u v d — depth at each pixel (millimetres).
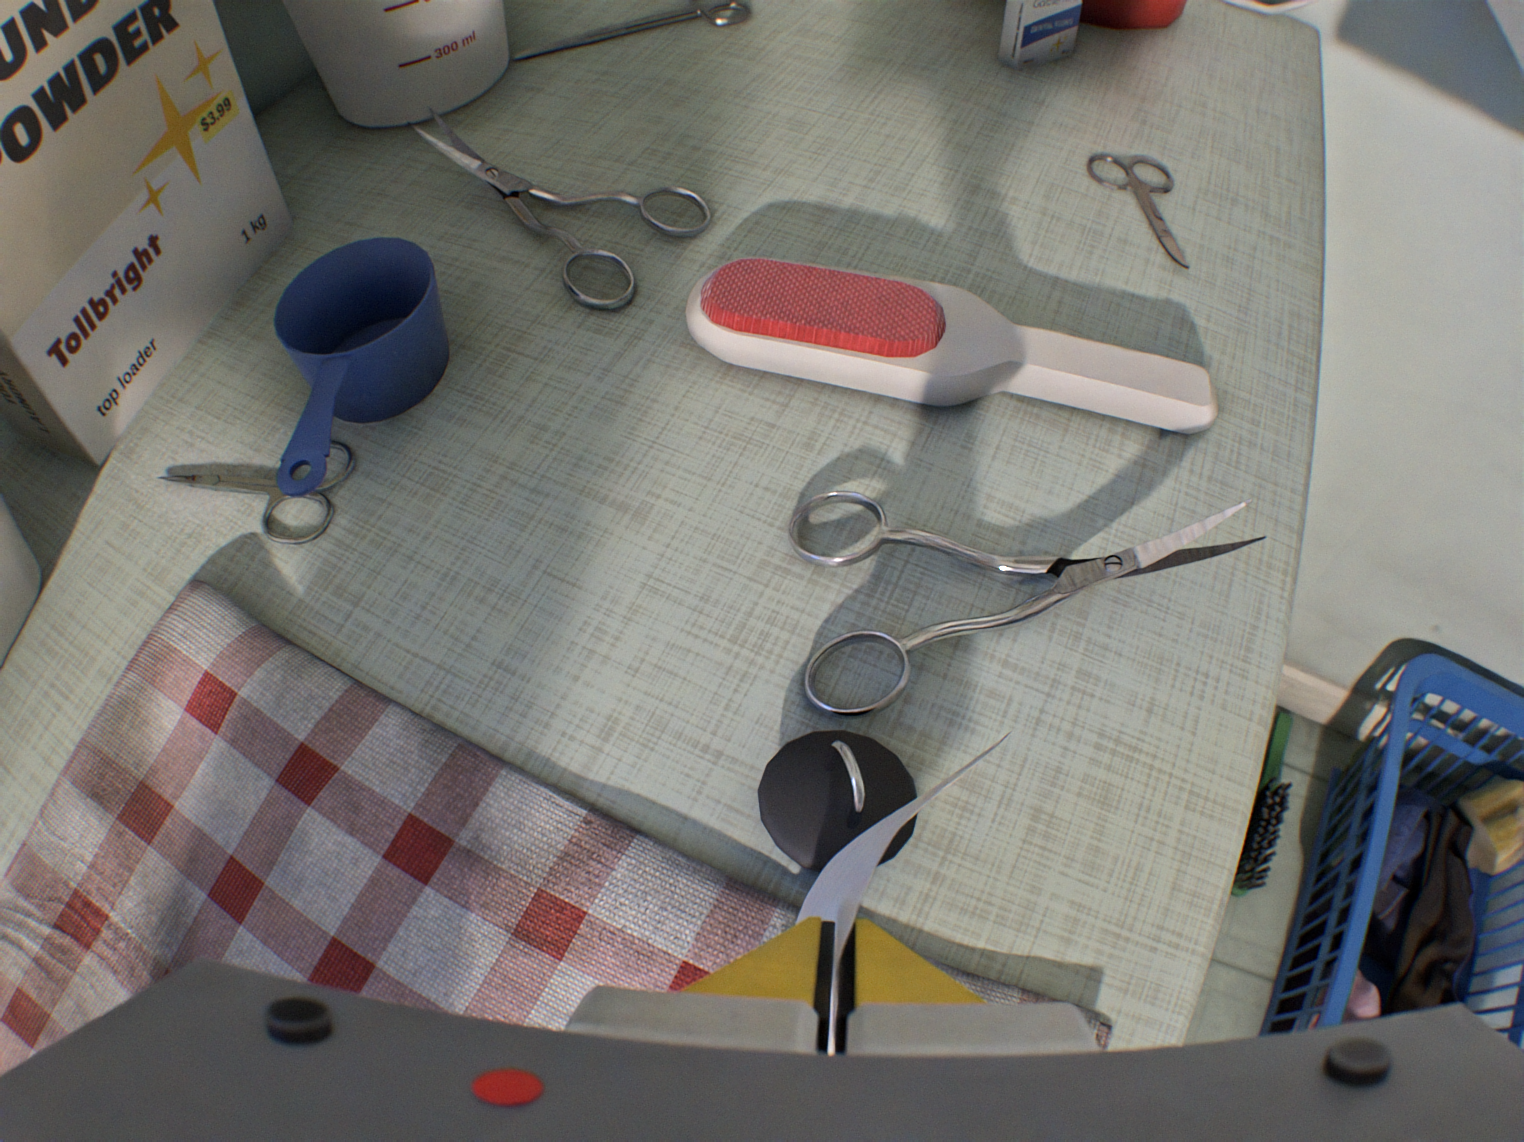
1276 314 380
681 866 255
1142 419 337
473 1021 74
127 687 270
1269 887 1114
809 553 307
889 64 478
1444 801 1159
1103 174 428
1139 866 259
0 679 285
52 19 229
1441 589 947
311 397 295
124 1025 60
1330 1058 60
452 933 244
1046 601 296
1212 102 476
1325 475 922
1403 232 665
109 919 237
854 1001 110
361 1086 60
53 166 260
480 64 448
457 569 311
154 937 236
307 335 343
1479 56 506
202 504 326
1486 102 531
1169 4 501
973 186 418
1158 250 398
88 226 289
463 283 384
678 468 332
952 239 397
